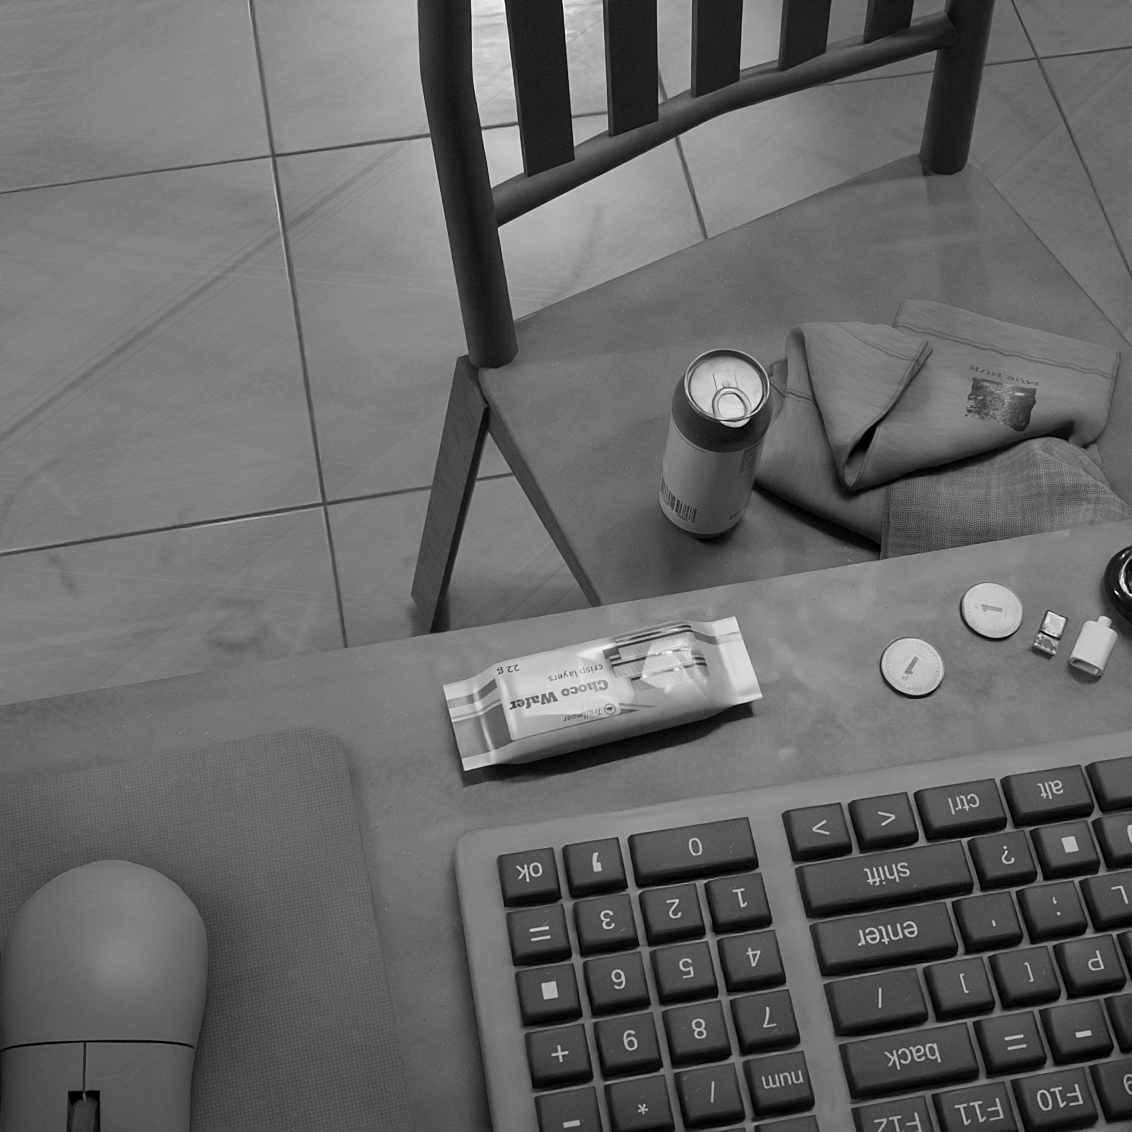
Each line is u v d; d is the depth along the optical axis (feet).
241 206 5.183
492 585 4.610
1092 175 5.347
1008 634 1.902
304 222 5.163
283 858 1.751
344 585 4.597
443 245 5.137
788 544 3.090
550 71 2.839
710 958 1.658
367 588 4.595
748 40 5.565
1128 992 1.668
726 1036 1.619
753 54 5.537
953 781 1.779
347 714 1.841
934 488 3.042
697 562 3.068
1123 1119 1.605
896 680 1.872
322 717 1.838
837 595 1.926
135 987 1.571
